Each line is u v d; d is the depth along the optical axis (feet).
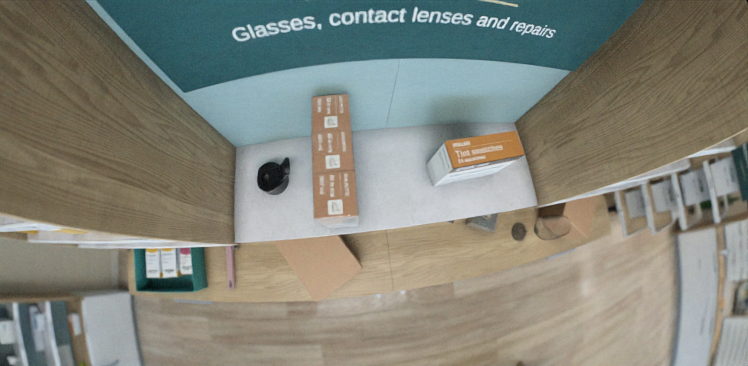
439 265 2.380
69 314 2.677
